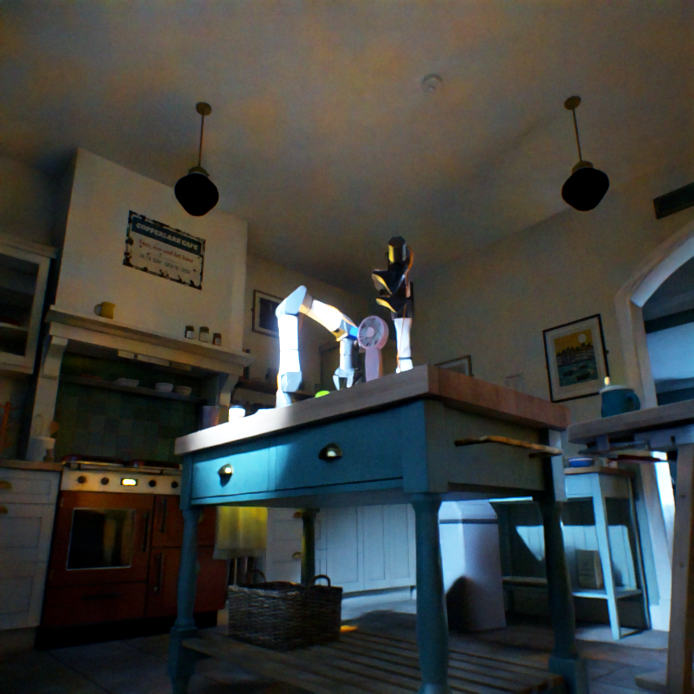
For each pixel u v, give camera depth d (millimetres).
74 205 3566
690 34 2853
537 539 4098
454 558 3404
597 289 4086
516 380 4481
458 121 3453
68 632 2960
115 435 3880
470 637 3171
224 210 4401
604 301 4028
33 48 2916
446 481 1261
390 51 2945
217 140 3611
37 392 3329
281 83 3153
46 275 3476
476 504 3572
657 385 9743
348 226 4641
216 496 1982
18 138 3584
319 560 4183
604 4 2687
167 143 3636
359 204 4328
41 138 3585
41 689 2163
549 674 1485
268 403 4874
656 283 3943
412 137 3592
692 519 969
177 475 3496
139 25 2787
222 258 4297
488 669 1541
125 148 3682
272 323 5084
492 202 4310
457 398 1300
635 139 3620
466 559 3354
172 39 2867
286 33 2836
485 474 1426
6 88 3179
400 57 2983
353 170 3919
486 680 1429
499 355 4654
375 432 1386
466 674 1489
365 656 1737
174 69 3054
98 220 3658
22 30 2811
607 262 4063
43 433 3306
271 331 5053
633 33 2845
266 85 3166
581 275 4205
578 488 3385
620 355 3870
